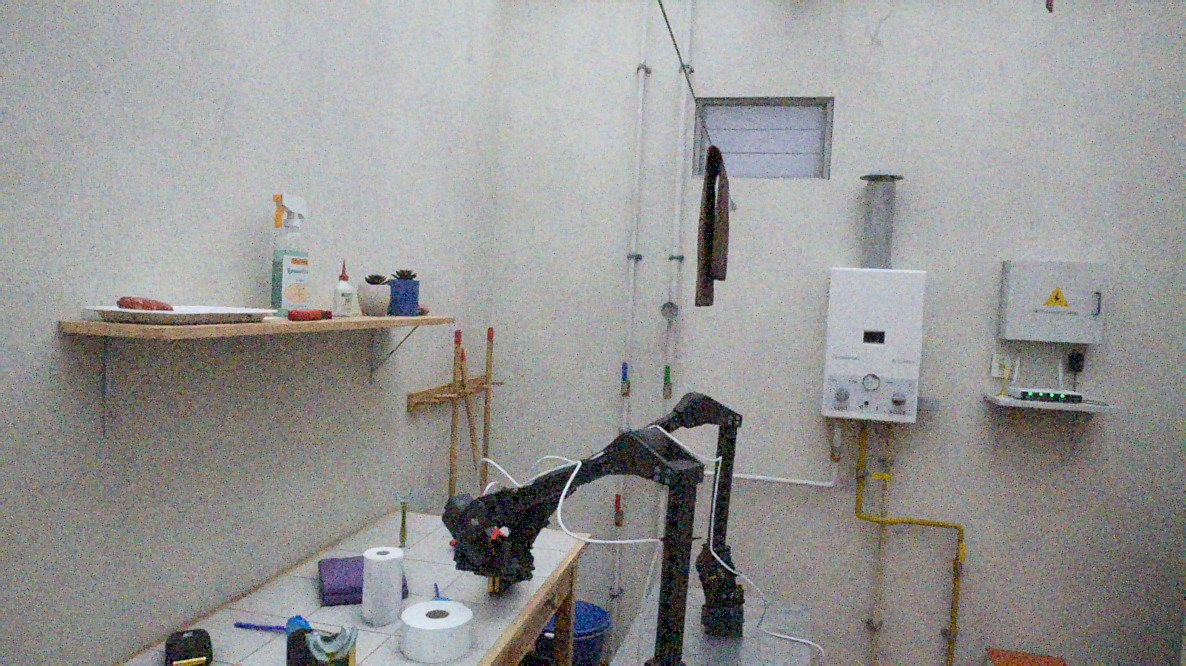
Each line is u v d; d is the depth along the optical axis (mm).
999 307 2667
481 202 2903
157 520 1416
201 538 1533
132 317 1191
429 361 2538
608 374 2978
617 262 2952
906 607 2774
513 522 1666
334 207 1933
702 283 1834
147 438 1382
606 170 2947
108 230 1272
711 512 1854
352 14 1956
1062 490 2646
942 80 2676
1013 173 2639
